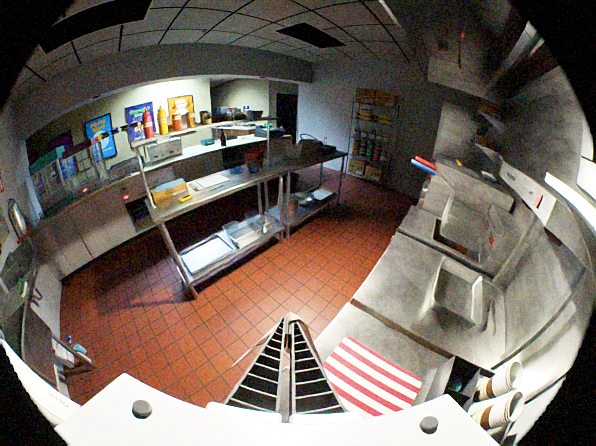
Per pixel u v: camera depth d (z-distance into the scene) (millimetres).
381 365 406
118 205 1757
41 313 534
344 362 427
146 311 1337
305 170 4516
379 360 420
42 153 1173
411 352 424
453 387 267
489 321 443
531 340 155
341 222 2648
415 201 3362
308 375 83
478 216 896
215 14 1095
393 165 3576
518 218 587
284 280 1790
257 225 1926
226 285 1706
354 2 894
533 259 357
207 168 2593
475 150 1835
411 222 1028
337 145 4301
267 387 72
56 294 987
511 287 479
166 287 1604
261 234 1974
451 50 739
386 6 342
